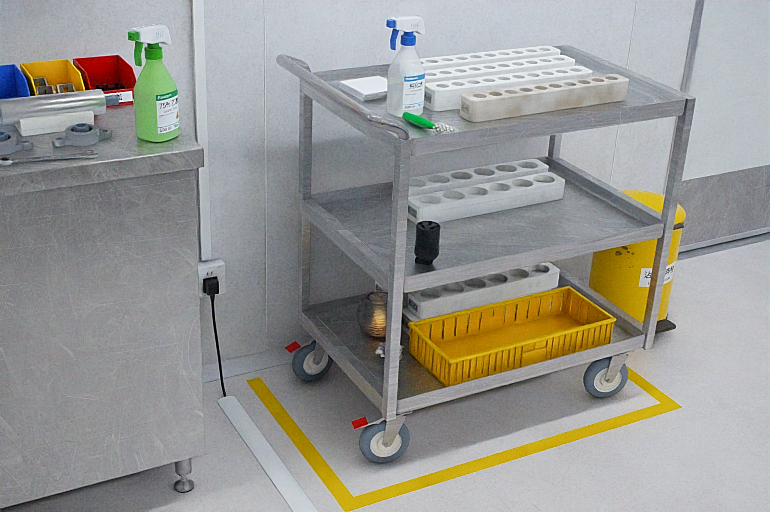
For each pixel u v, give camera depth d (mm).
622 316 2886
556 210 2781
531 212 2762
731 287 3524
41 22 2331
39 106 2091
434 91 2437
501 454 2649
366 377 2559
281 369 2957
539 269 2999
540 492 2525
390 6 2724
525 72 2594
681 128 2565
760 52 3524
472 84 2486
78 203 2016
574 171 2954
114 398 2227
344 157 2843
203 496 2459
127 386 2230
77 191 2005
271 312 2935
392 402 2470
